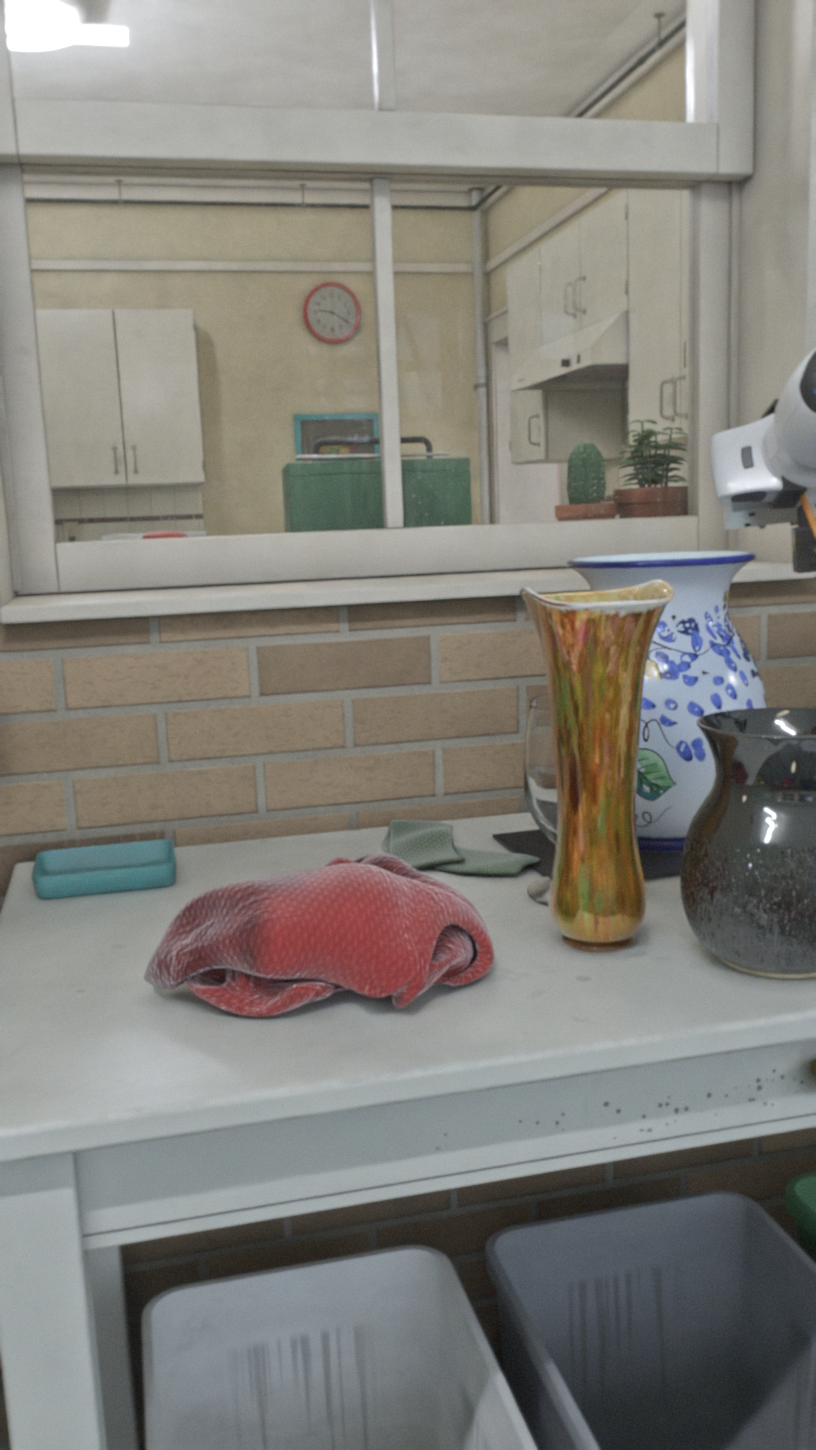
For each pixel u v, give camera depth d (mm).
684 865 934
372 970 857
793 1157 1637
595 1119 863
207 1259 1461
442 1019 858
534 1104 850
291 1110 765
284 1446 1278
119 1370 1352
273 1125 806
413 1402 1306
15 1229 759
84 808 1338
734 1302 1372
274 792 1385
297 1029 851
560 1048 806
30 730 1310
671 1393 1382
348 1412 1291
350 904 874
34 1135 729
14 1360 773
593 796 944
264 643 1354
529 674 1434
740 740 873
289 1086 767
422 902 903
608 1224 1338
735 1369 1378
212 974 910
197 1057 812
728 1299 1376
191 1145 795
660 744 1160
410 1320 1294
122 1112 742
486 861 1209
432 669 1405
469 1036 828
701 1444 1400
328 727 1387
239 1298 1248
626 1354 1362
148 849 1278
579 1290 1339
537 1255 1322
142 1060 811
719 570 1166
